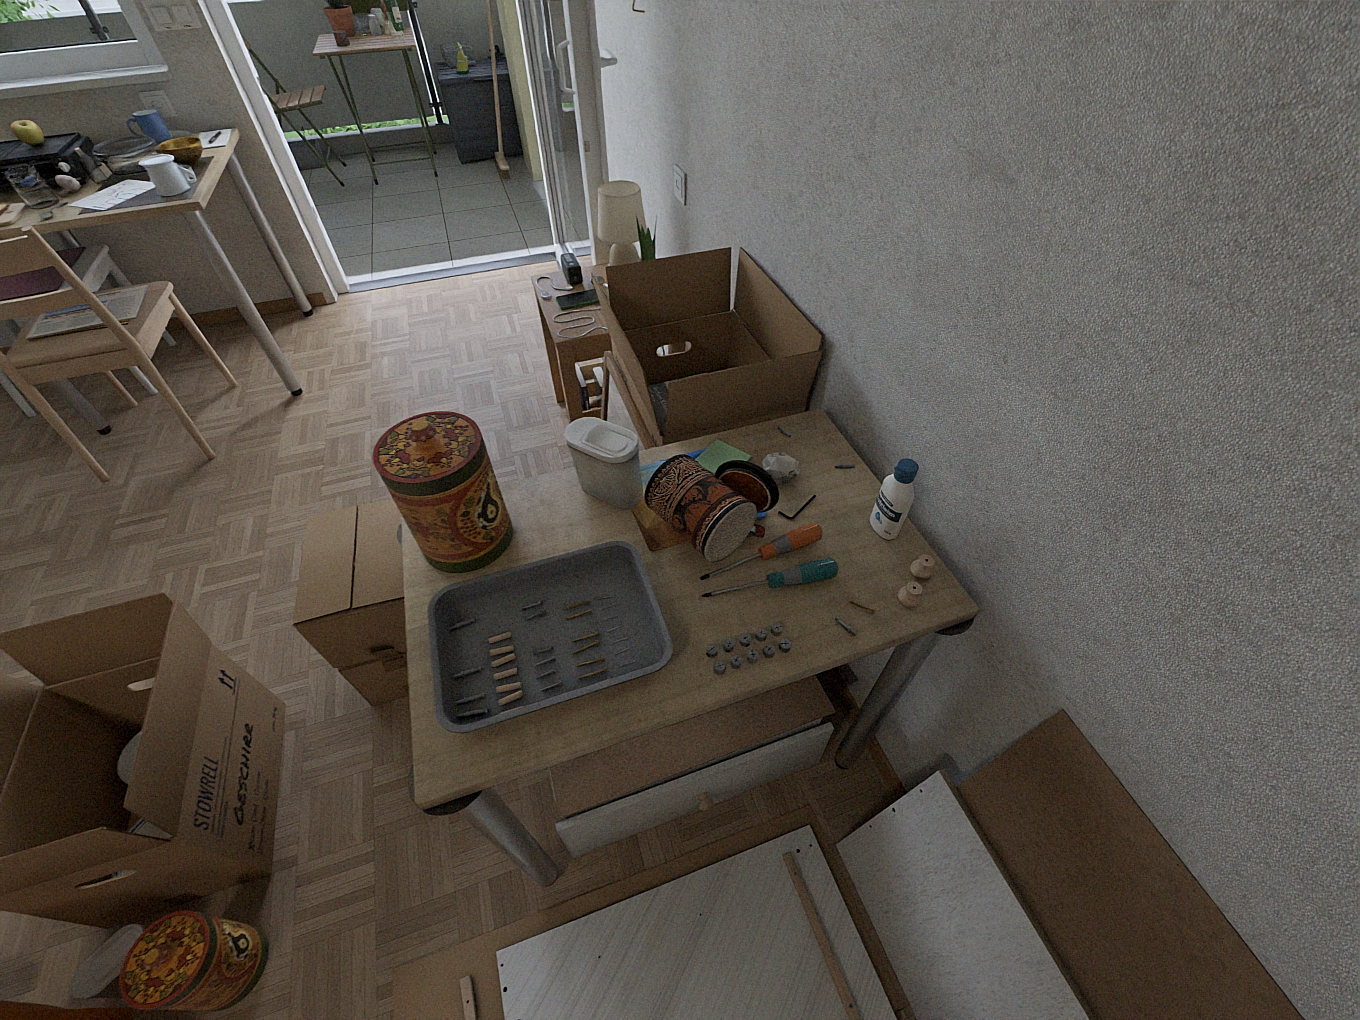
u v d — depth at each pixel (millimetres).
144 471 2024
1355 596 461
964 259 763
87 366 1768
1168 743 654
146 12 1904
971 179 719
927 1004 1052
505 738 715
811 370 1142
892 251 893
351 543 1308
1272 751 549
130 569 1747
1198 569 576
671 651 755
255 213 2338
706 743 1130
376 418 2214
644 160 1943
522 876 1232
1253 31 432
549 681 761
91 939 1145
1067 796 801
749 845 1269
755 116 1180
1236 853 606
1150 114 514
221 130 2157
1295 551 493
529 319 2678
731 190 1373
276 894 1204
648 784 1080
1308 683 507
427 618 825
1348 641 472
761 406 1185
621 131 2112
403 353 2497
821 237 1067
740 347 1489
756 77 1137
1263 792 566
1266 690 542
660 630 780
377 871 1235
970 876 961
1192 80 477
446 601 819
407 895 1207
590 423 917
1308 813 531
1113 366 609
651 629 810
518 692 742
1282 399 476
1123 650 682
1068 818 803
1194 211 502
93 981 1010
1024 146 640
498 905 1197
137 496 1945
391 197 3614
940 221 785
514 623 817
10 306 1554
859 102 876
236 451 2092
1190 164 495
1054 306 656
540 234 3264
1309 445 466
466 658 781
